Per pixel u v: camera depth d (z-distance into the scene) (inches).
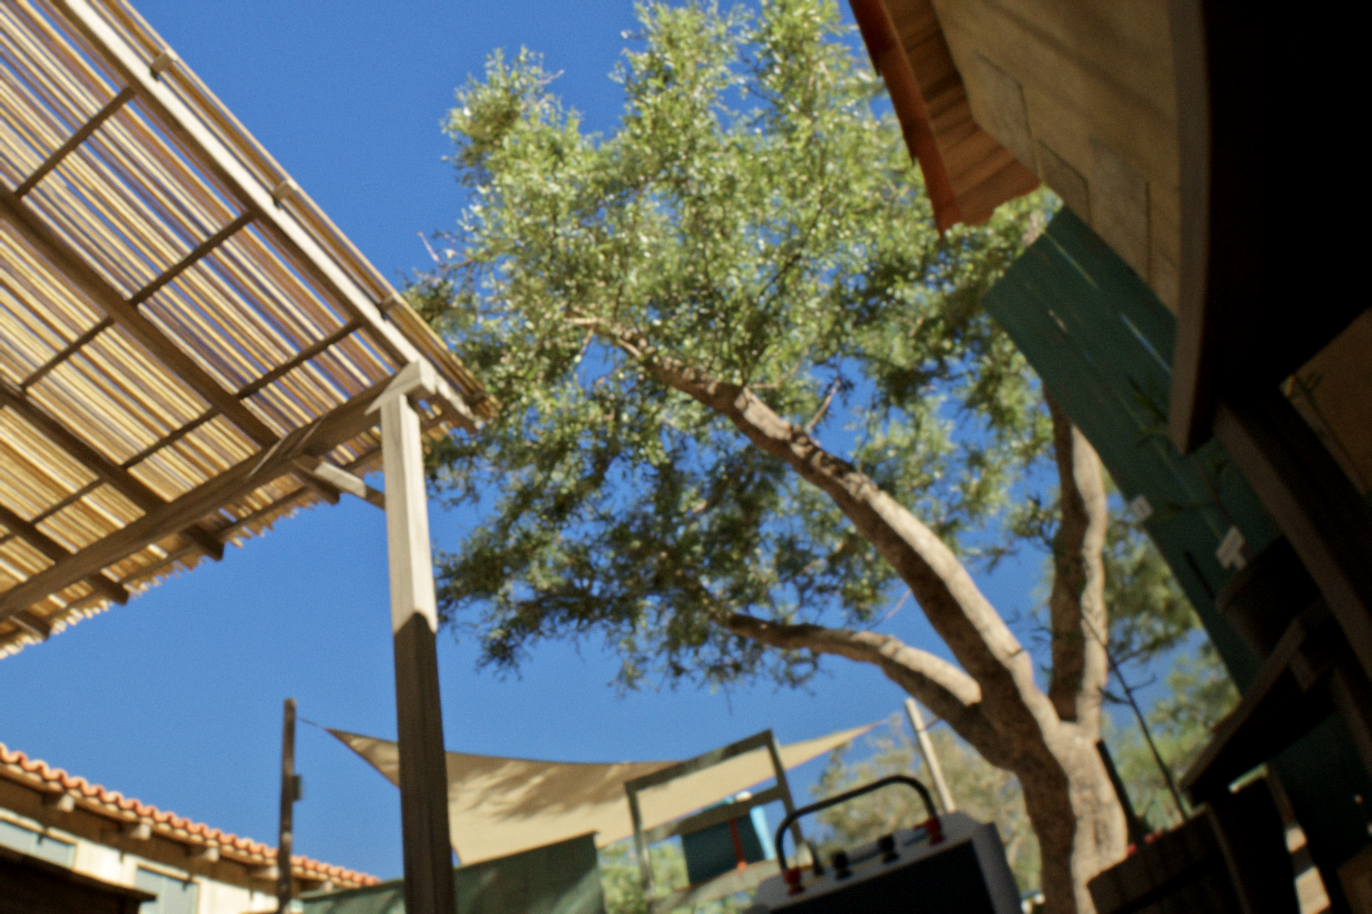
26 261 111.31
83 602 156.74
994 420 163.18
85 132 98.81
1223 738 25.75
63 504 139.02
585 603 174.22
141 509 140.30
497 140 146.70
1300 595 22.36
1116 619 298.74
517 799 223.08
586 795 225.54
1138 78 48.26
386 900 141.46
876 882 32.20
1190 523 55.36
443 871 63.24
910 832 38.67
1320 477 15.52
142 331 112.06
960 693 105.72
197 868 295.25
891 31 89.64
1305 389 32.76
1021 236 117.06
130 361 120.82
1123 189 58.40
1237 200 15.18
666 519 189.97
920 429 183.46
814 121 119.39
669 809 241.24
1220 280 16.88
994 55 73.16
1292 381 22.15
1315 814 31.50
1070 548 97.96
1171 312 63.68
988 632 94.81
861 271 130.56
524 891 126.89
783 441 118.93
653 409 151.40
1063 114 64.30
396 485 98.67
